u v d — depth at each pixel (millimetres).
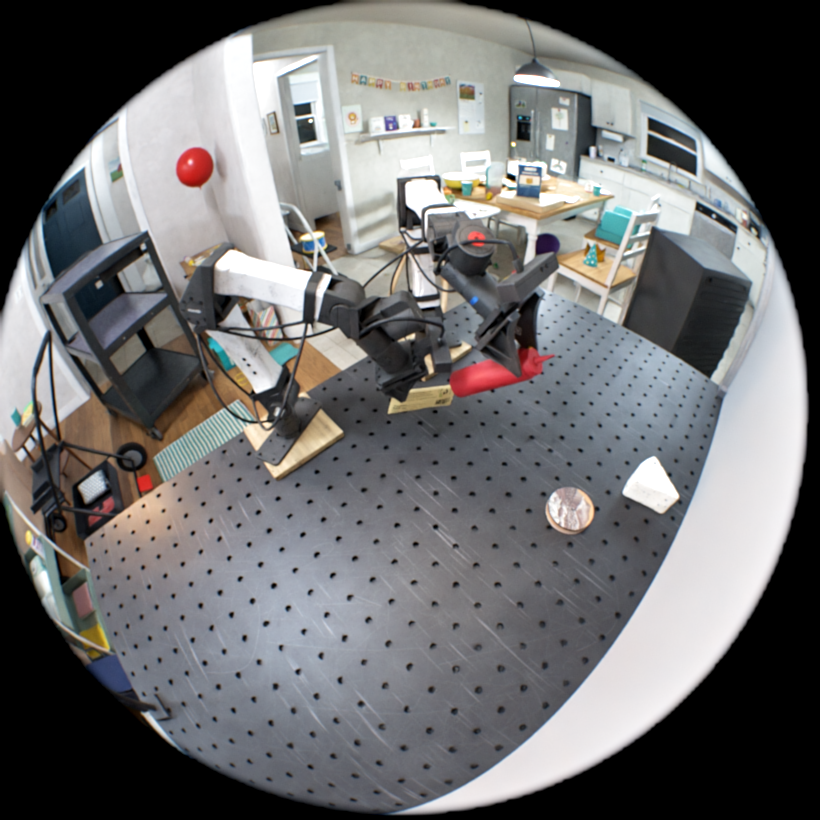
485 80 2806
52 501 917
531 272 412
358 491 696
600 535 578
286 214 3836
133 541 621
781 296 359
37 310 1452
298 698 424
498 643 474
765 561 156
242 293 503
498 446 745
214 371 2153
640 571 514
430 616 518
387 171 2920
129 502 1474
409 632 501
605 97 2495
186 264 2087
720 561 283
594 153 3059
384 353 589
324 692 434
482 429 781
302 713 406
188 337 1773
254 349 606
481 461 723
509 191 2132
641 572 512
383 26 1768
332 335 2298
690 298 1223
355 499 684
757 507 254
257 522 657
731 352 1940
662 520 573
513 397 841
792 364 262
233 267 470
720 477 476
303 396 874
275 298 511
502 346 514
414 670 457
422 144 2955
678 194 2510
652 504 586
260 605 539
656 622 348
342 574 579
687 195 2412
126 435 1810
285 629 510
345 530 638
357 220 3049
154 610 515
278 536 635
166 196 1830
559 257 1967
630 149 2974
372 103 2362
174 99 1342
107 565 572
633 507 605
